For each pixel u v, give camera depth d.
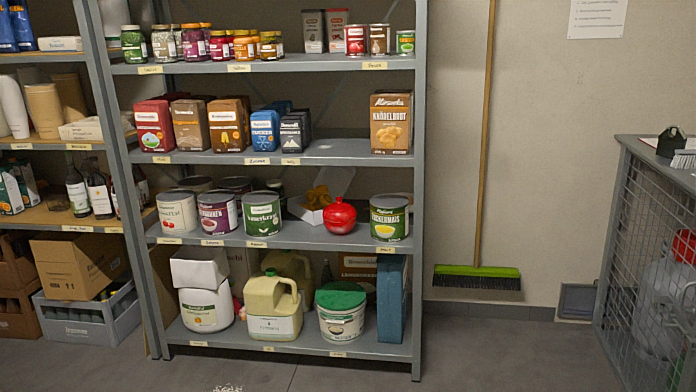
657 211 2.160
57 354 2.329
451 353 2.237
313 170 2.354
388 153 1.774
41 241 2.185
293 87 2.224
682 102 1.987
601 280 2.265
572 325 2.401
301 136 1.818
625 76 1.987
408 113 1.708
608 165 2.123
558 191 2.199
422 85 1.627
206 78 2.276
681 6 1.869
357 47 1.745
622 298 2.321
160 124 1.865
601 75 2.000
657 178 2.110
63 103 2.084
